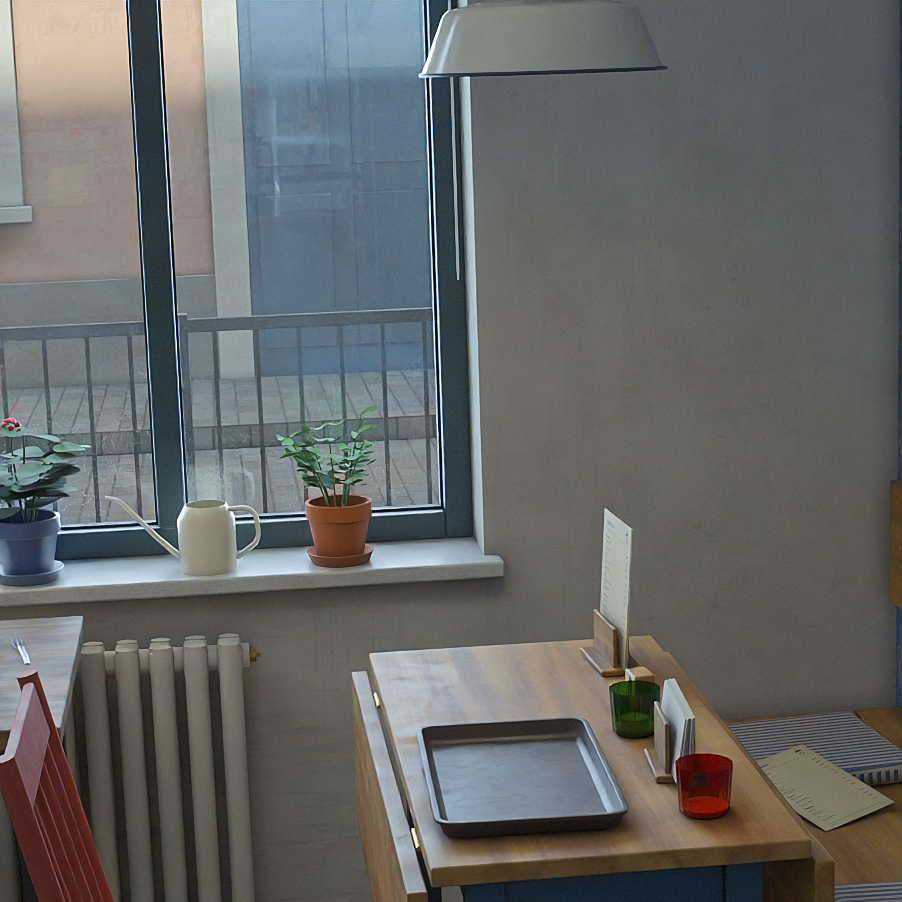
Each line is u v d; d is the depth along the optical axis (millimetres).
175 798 3583
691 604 3737
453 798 2558
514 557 3684
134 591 3565
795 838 2399
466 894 2411
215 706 3670
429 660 3156
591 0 2552
